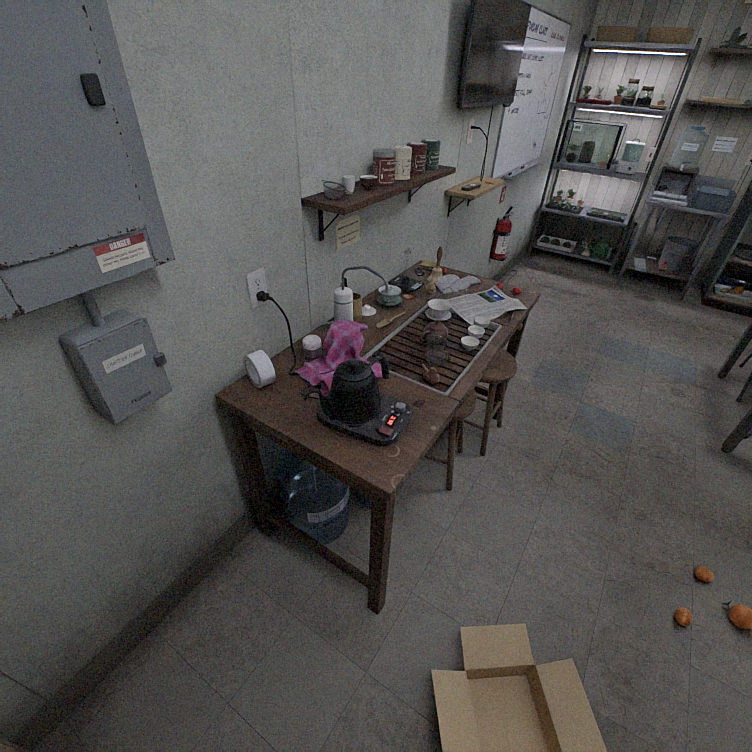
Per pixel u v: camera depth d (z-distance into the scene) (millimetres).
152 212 797
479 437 2138
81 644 1137
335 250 1497
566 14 2734
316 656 1321
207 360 1170
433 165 1644
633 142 3403
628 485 1916
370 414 1092
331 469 1105
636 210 3816
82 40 603
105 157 688
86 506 1002
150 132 822
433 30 1515
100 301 860
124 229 758
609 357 2779
